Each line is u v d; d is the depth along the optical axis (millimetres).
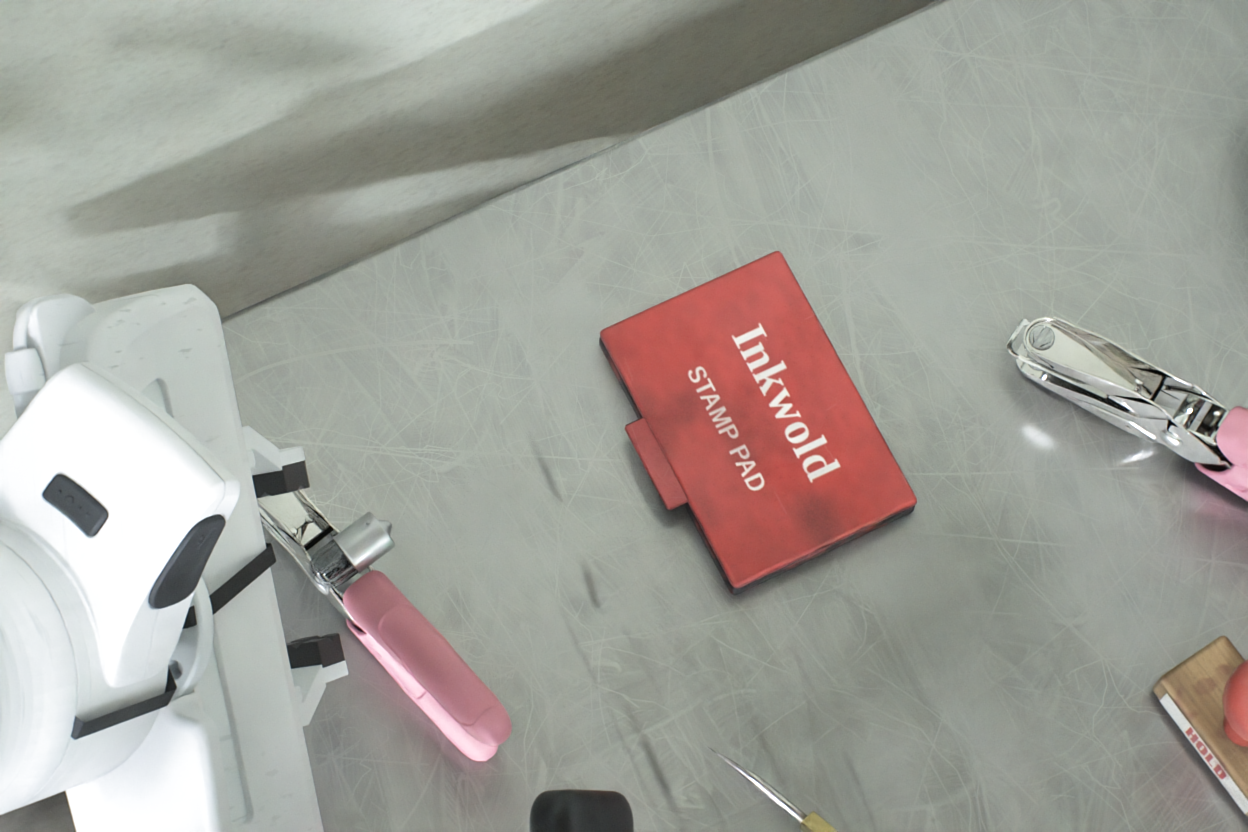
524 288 1237
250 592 1064
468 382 1225
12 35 1117
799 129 1260
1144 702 1196
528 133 1427
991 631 1202
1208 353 1237
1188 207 1255
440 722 1172
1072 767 1188
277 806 1059
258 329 1228
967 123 1263
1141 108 1267
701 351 1216
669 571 1205
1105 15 1278
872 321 1237
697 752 1185
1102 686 1197
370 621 1142
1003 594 1206
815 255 1244
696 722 1188
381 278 1236
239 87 1242
